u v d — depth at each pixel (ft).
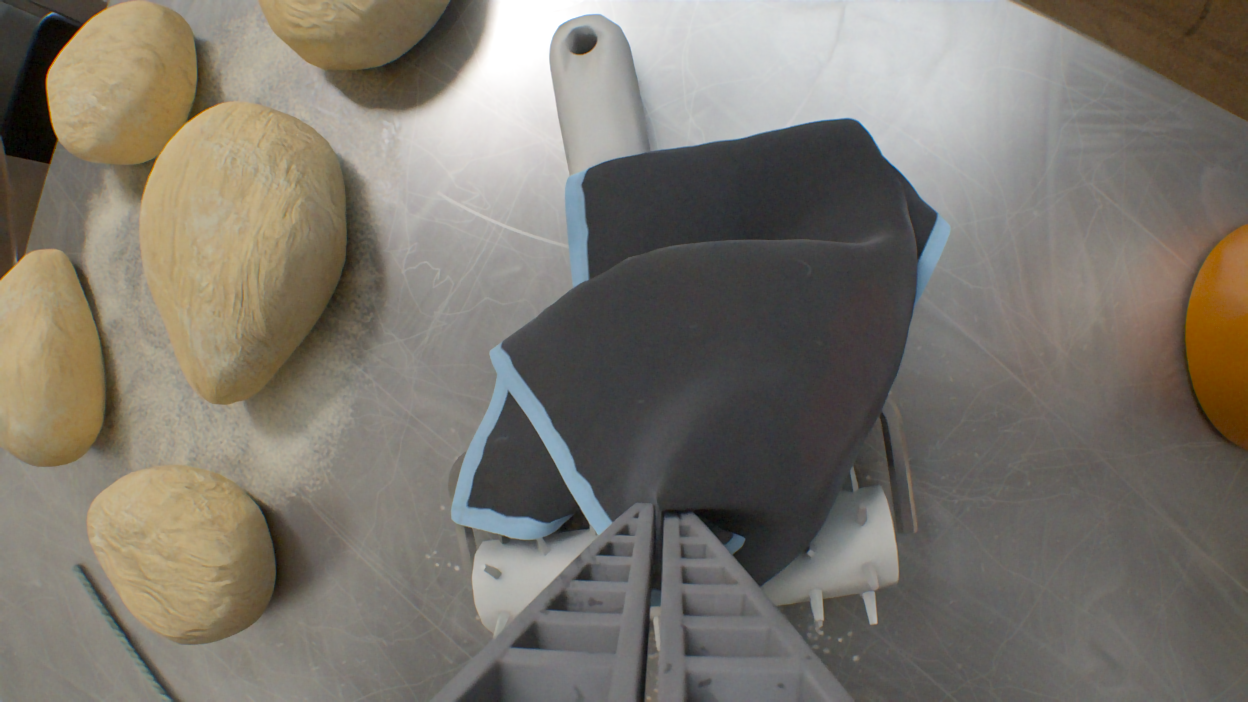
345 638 0.823
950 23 0.642
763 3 0.683
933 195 0.657
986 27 0.634
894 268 0.576
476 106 0.754
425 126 0.768
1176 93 0.590
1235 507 0.594
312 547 0.826
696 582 0.361
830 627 0.698
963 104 0.645
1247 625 0.593
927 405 0.668
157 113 0.757
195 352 0.702
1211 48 2.950
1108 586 0.631
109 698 0.946
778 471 0.478
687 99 0.705
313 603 0.831
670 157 0.622
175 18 0.763
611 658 0.254
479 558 0.661
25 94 3.052
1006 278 0.645
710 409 0.502
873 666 0.689
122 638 0.909
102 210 0.889
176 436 0.867
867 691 0.691
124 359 0.887
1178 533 0.611
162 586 0.697
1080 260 0.627
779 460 0.481
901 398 0.674
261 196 0.660
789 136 0.640
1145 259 0.610
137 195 0.871
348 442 0.806
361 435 0.802
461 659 0.789
